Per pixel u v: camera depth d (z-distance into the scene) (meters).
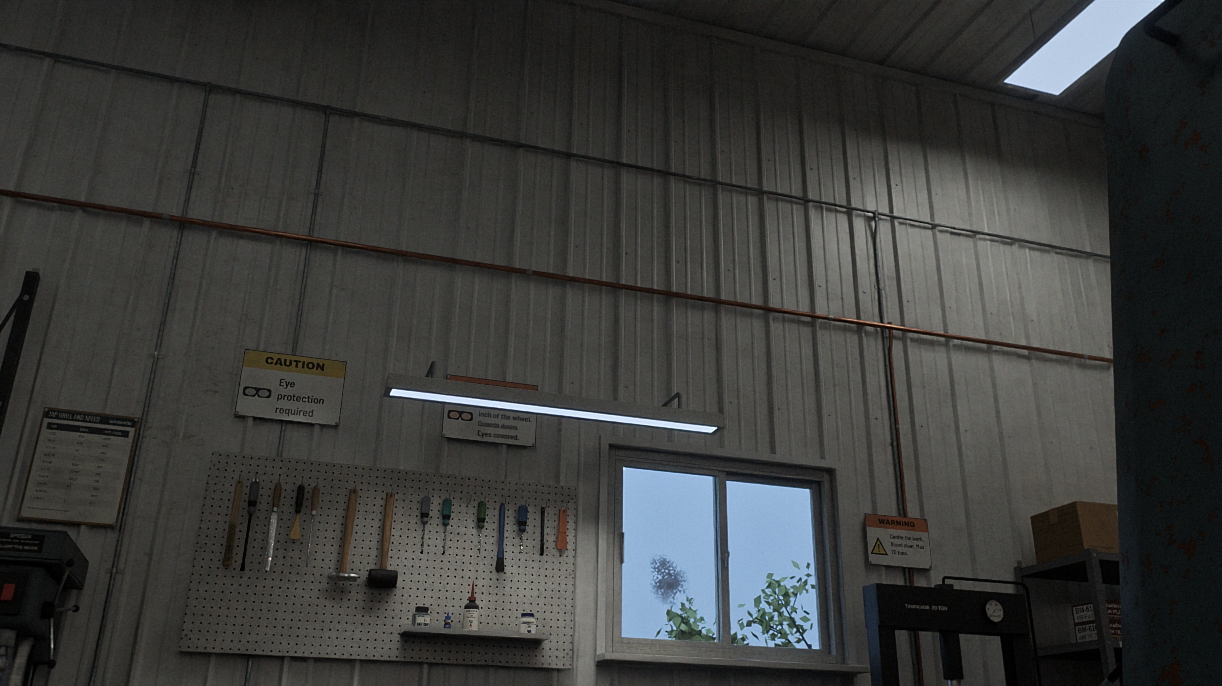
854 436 4.451
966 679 4.200
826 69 5.187
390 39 4.447
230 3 4.267
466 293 4.126
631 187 4.561
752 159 4.832
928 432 4.582
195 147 3.977
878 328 4.705
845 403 4.502
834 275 4.736
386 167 4.218
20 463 3.385
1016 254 5.119
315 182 4.096
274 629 3.424
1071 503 4.243
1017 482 4.637
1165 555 0.741
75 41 3.992
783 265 4.664
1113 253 0.935
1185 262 0.808
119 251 3.752
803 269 4.693
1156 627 0.730
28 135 3.786
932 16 4.976
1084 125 5.645
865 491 4.372
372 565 3.596
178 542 3.465
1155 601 0.737
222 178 3.960
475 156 4.369
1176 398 0.775
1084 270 5.246
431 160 4.295
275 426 3.703
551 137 4.524
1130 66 0.948
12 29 3.931
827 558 4.231
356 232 4.073
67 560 2.891
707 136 4.798
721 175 4.741
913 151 5.170
